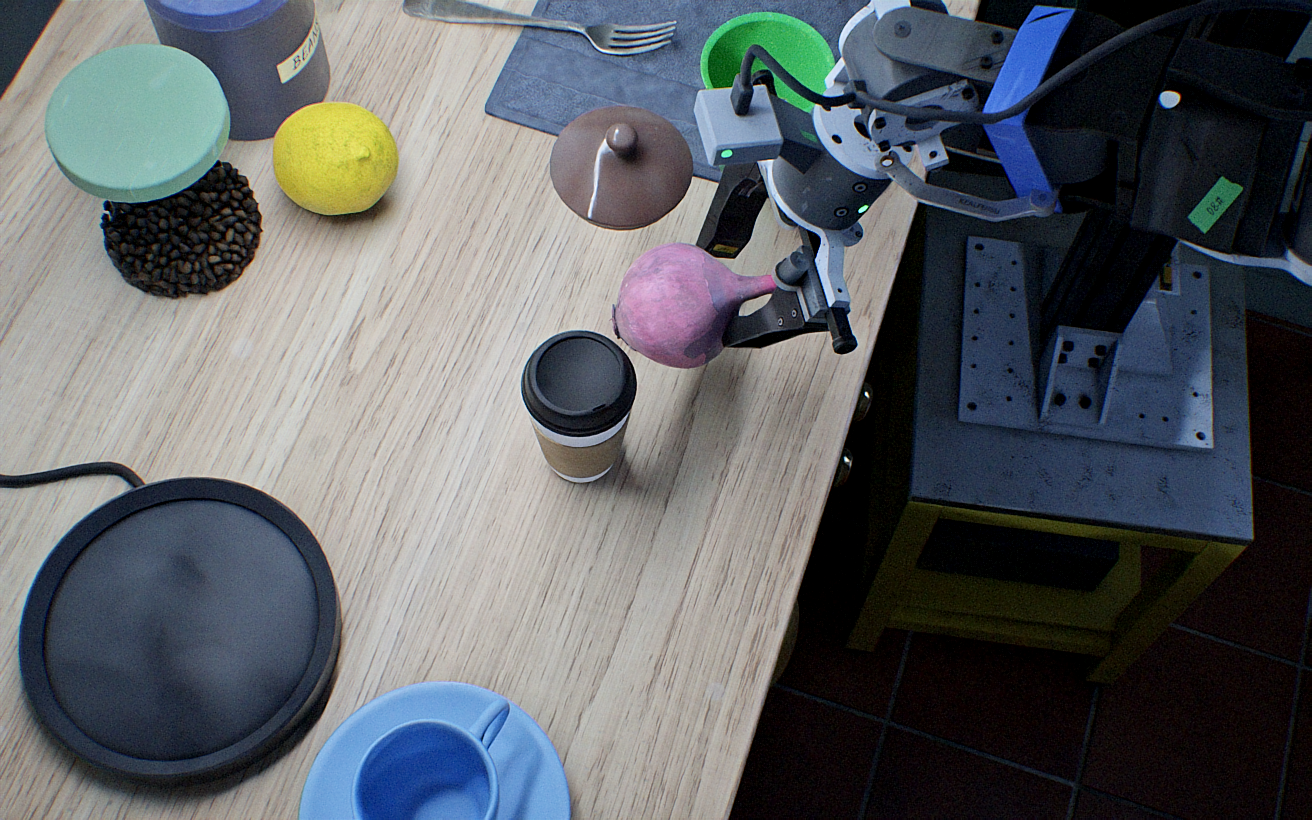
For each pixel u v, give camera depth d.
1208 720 1.876
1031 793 1.832
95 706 0.904
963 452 1.493
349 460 0.992
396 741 0.852
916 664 1.895
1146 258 1.367
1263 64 0.703
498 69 1.125
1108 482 1.484
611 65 1.125
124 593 0.933
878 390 1.898
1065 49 0.728
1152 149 0.710
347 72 1.120
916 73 0.751
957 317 1.556
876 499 1.837
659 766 0.915
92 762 0.884
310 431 0.999
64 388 1.007
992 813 1.821
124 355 1.018
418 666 0.936
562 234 1.068
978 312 1.551
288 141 1.010
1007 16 1.708
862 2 1.156
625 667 0.940
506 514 0.979
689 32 1.139
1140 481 1.486
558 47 1.130
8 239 1.052
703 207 1.080
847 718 1.864
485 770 0.853
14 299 1.033
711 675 0.939
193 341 1.024
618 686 0.935
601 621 0.952
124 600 0.931
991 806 1.825
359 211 1.037
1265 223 0.716
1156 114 0.699
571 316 1.041
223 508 0.958
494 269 1.054
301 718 0.911
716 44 1.009
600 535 0.975
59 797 0.897
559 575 0.963
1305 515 1.994
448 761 0.885
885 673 1.889
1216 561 1.517
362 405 1.008
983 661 1.899
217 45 1.000
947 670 1.893
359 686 0.930
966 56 0.739
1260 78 0.694
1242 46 1.107
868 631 1.816
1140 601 1.682
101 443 0.991
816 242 0.853
